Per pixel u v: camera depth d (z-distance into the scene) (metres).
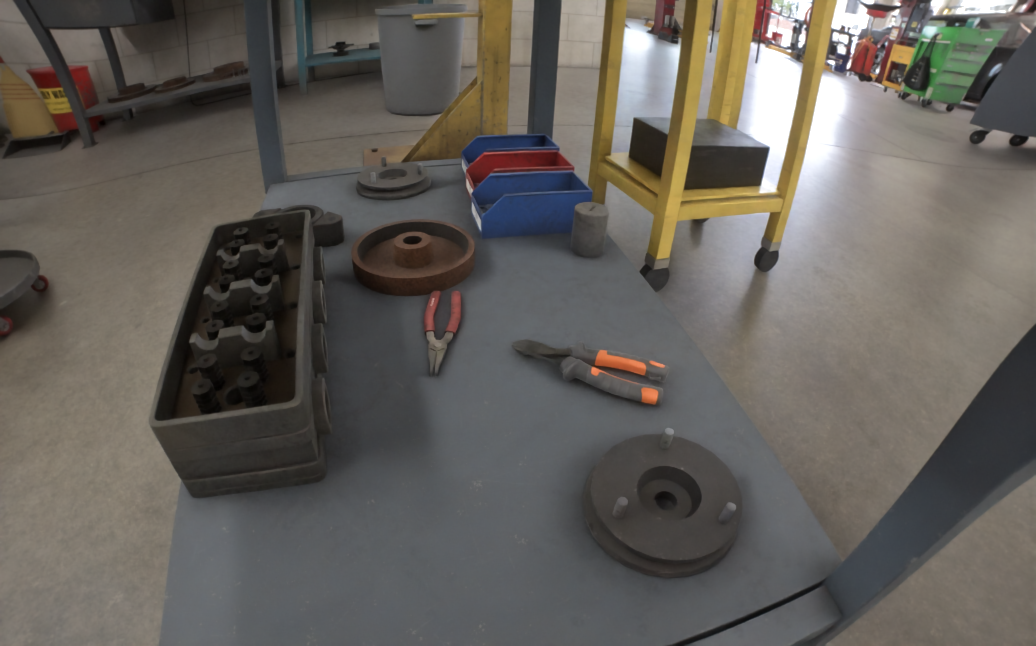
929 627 0.525
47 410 0.765
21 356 0.879
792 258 1.323
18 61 2.414
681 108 0.877
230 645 0.351
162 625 0.352
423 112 2.206
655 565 0.430
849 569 0.381
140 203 1.521
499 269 0.821
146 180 1.704
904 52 5.843
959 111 6.275
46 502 0.617
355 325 0.697
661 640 0.383
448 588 0.420
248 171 1.693
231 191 1.551
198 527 0.438
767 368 0.955
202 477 0.454
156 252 1.238
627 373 0.643
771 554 0.444
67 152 2.189
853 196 1.828
